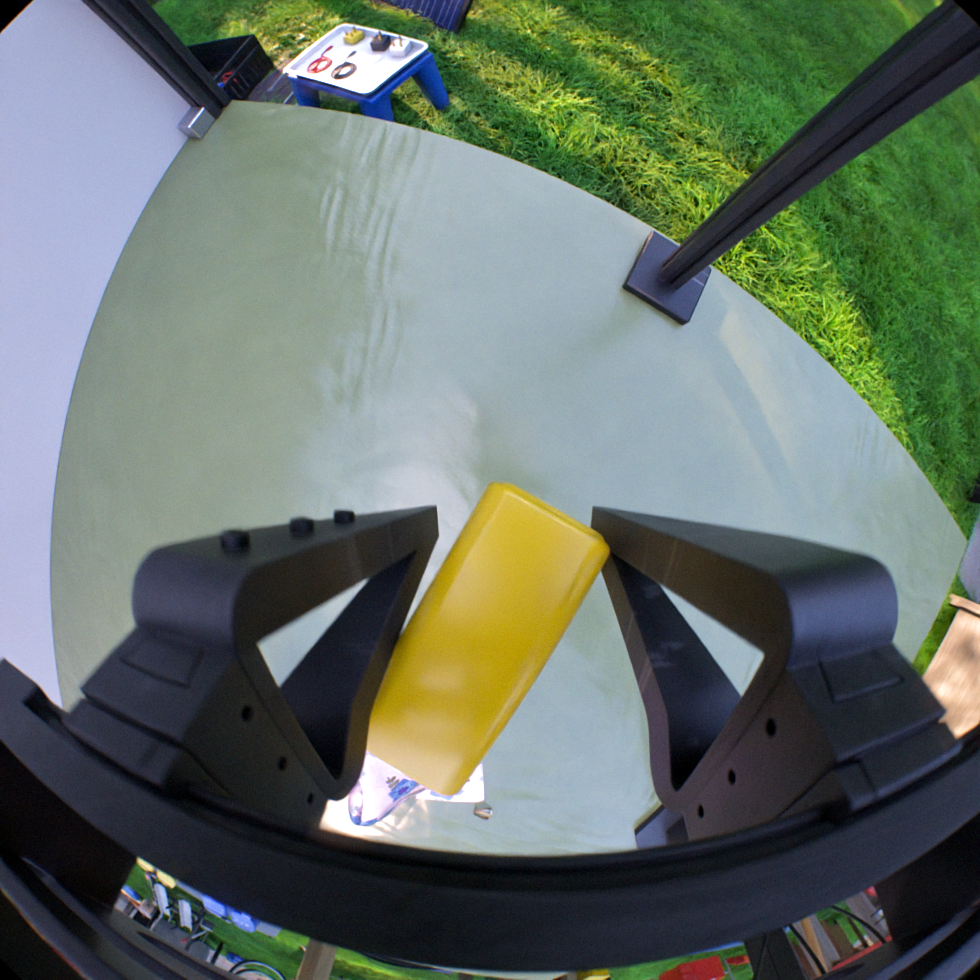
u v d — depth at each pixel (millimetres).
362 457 298
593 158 881
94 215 202
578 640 320
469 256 274
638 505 303
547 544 81
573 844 366
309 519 62
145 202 252
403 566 91
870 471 297
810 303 955
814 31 658
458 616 80
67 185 152
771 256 920
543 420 293
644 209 937
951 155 716
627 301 279
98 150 158
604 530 97
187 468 299
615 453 297
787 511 303
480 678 77
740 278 911
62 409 279
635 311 280
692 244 203
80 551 314
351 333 283
